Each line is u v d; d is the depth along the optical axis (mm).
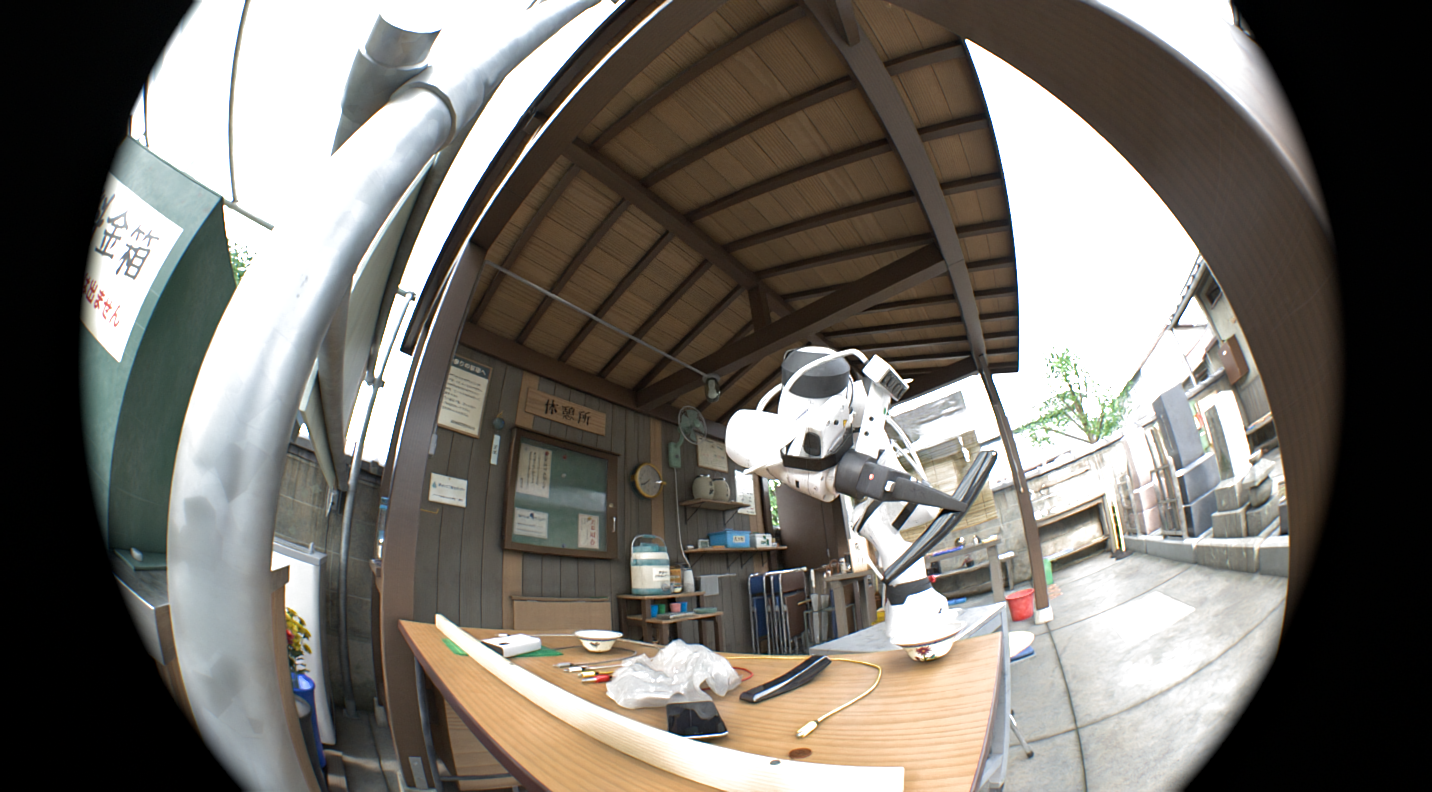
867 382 875
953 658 411
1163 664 390
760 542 3201
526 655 651
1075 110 138
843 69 1097
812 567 3549
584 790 177
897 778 131
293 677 390
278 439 72
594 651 767
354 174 107
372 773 385
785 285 2700
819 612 3007
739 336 2986
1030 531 2098
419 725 558
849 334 3129
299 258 83
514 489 1919
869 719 294
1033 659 1236
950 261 1709
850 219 1901
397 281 994
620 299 2454
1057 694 764
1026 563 3390
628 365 2887
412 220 813
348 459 1331
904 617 753
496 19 771
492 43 201
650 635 1931
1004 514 3853
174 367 73
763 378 3539
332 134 897
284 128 739
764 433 492
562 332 2476
